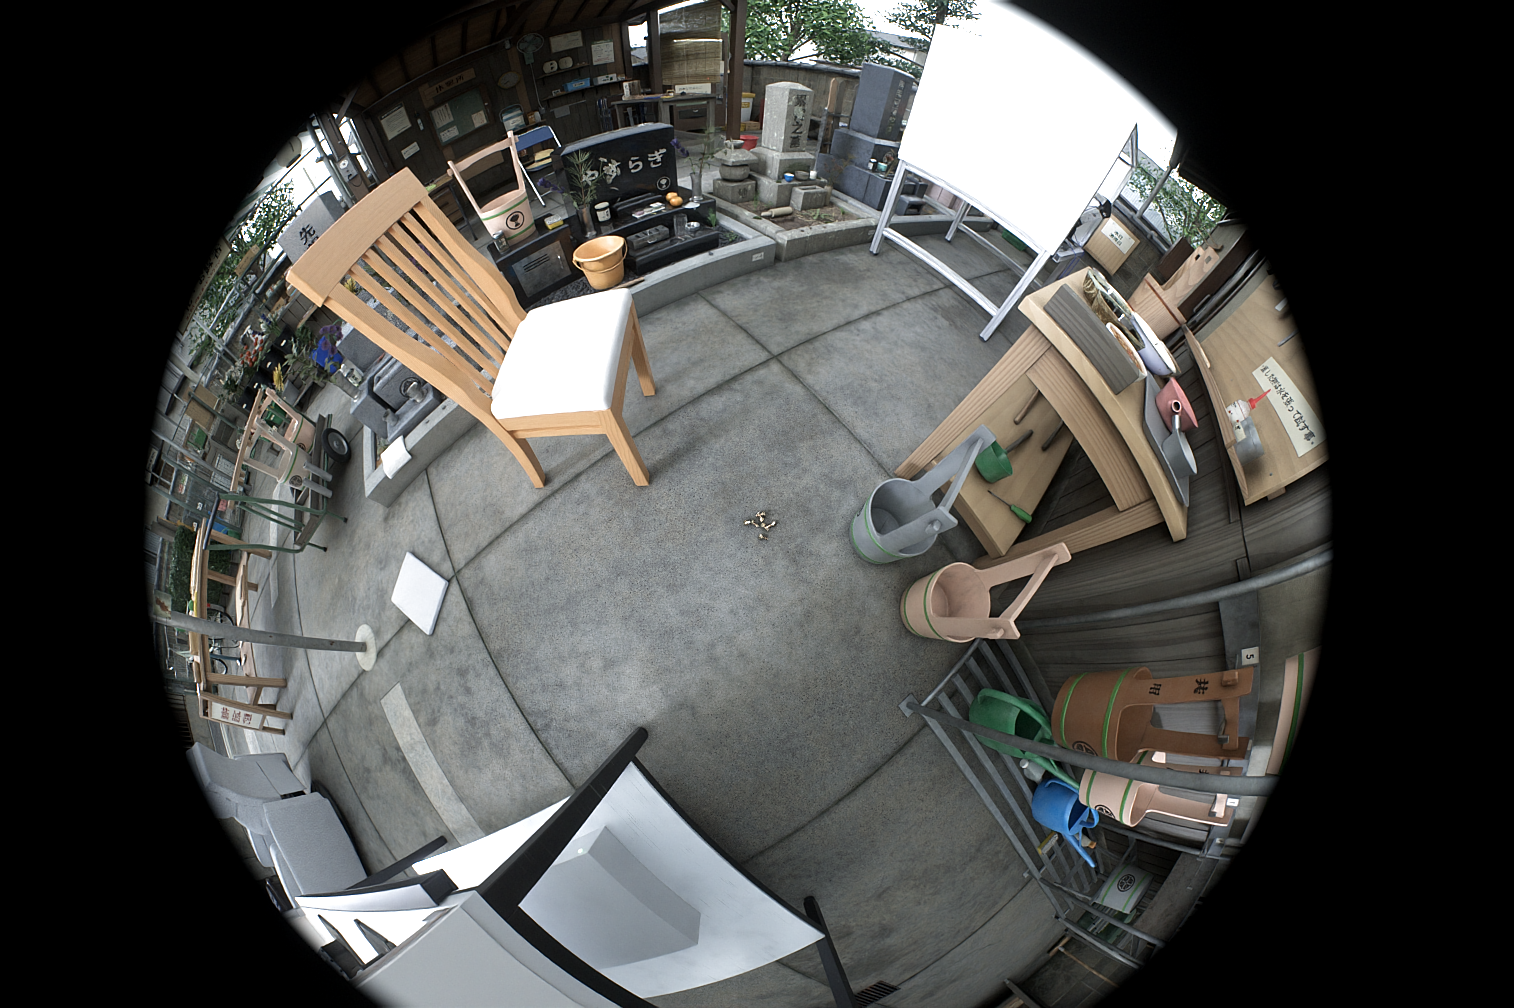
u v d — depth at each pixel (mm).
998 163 588
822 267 1502
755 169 1402
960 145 639
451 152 1272
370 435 975
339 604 901
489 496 1079
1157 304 362
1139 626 413
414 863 444
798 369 1266
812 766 884
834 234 1457
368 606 921
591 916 423
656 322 1323
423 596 941
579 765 852
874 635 1001
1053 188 486
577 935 391
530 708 892
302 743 602
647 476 1087
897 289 1491
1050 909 522
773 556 1059
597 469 1119
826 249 1551
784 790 860
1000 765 863
